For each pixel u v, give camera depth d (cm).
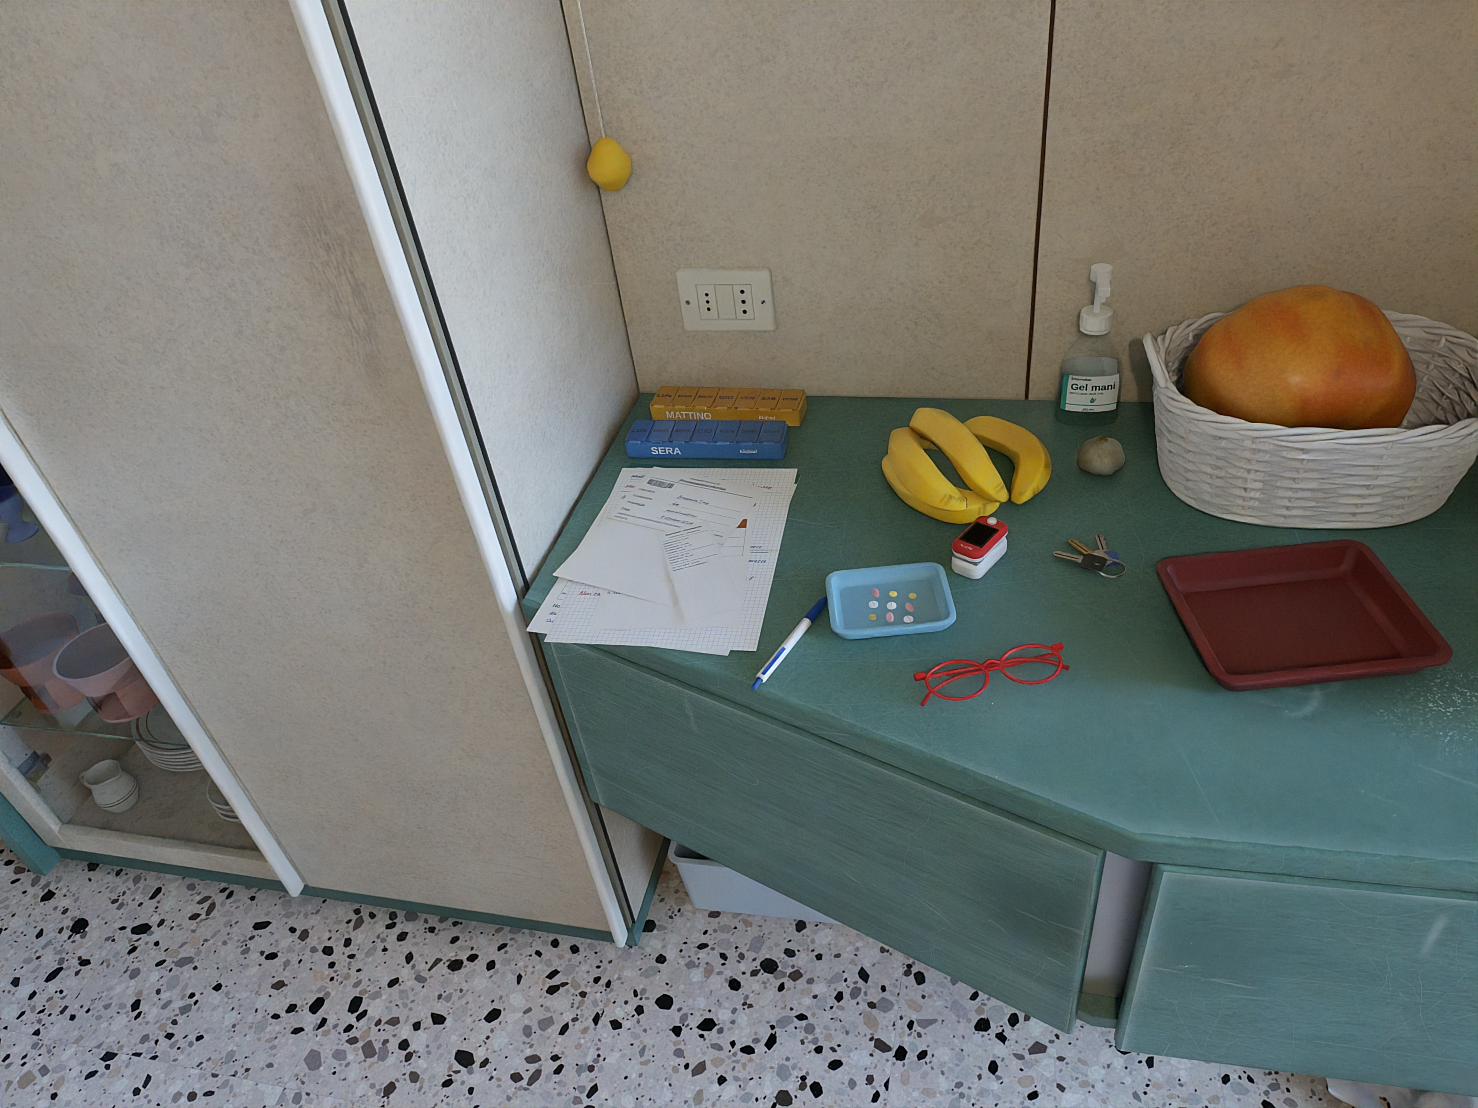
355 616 116.6
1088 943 89.7
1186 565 96.2
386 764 134.5
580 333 119.5
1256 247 109.6
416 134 85.2
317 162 81.7
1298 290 98.1
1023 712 88.3
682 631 100.5
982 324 121.8
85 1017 152.9
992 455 117.9
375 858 151.1
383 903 160.8
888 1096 131.7
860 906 106.4
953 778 85.3
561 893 145.6
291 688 128.4
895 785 90.5
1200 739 84.0
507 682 118.1
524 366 106.3
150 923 164.4
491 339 99.3
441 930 157.6
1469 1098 116.4
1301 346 94.4
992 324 121.6
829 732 91.1
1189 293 114.2
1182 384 114.7
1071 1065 132.2
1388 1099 125.0
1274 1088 127.4
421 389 93.8
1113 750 84.1
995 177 110.9
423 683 121.7
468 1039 143.7
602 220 124.0
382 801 140.6
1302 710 85.1
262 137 81.4
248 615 120.9
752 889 148.1
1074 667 91.6
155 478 109.4
